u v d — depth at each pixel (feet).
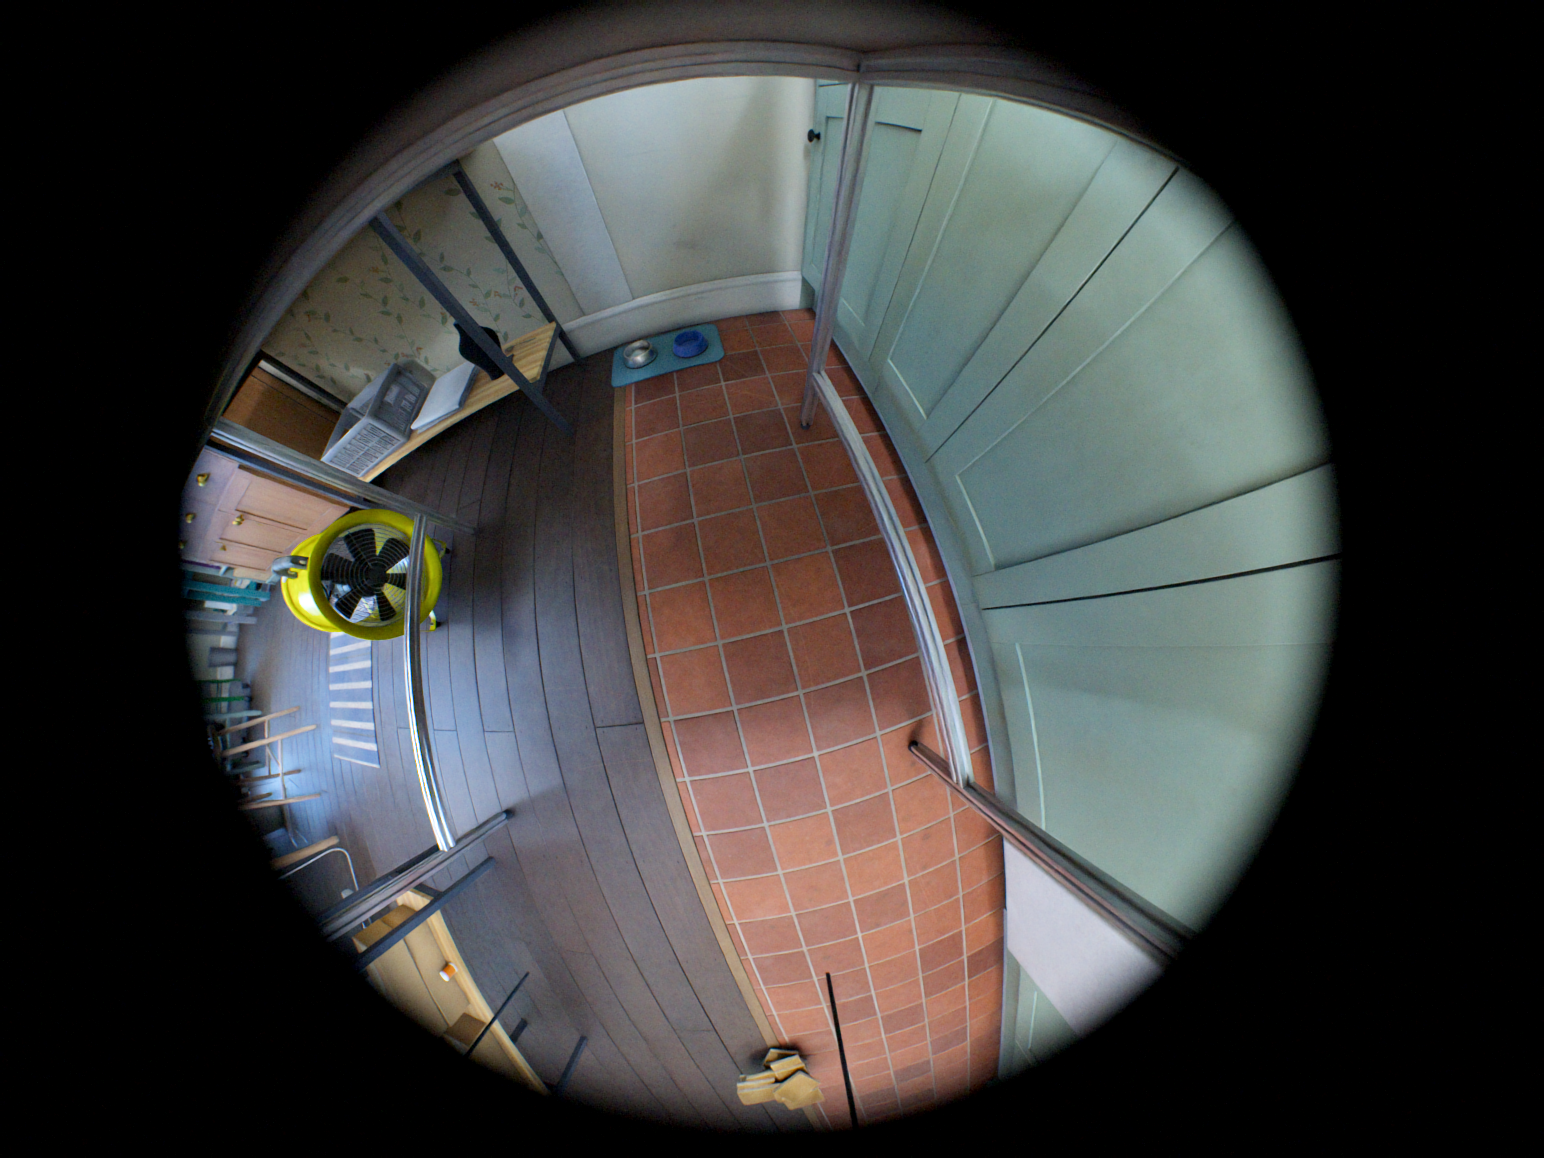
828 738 1.796
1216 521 0.303
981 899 1.252
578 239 1.633
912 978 1.020
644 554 2.185
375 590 1.365
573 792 1.657
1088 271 0.419
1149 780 0.445
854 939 1.243
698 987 1.073
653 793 1.684
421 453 2.696
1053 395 0.776
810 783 1.703
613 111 0.752
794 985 1.084
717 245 2.119
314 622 1.056
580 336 2.628
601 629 2.028
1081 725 0.818
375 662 1.866
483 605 2.080
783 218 1.931
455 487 2.468
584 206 1.374
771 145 1.234
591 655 1.972
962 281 0.943
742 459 2.405
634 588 2.107
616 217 1.578
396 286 1.087
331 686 1.695
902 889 1.379
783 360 2.749
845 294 2.000
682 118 0.928
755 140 1.181
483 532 2.286
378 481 2.637
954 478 1.545
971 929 1.150
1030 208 0.464
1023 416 0.941
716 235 2.010
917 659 1.928
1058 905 0.612
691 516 2.264
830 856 1.519
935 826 1.537
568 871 1.426
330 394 1.296
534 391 1.903
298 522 1.459
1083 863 0.386
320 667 1.766
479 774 1.632
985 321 0.941
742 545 2.191
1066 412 0.747
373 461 1.750
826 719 1.835
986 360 1.021
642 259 2.061
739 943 1.262
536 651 1.974
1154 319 0.317
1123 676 0.639
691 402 2.597
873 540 2.185
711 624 2.034
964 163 0.534
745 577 2.123
